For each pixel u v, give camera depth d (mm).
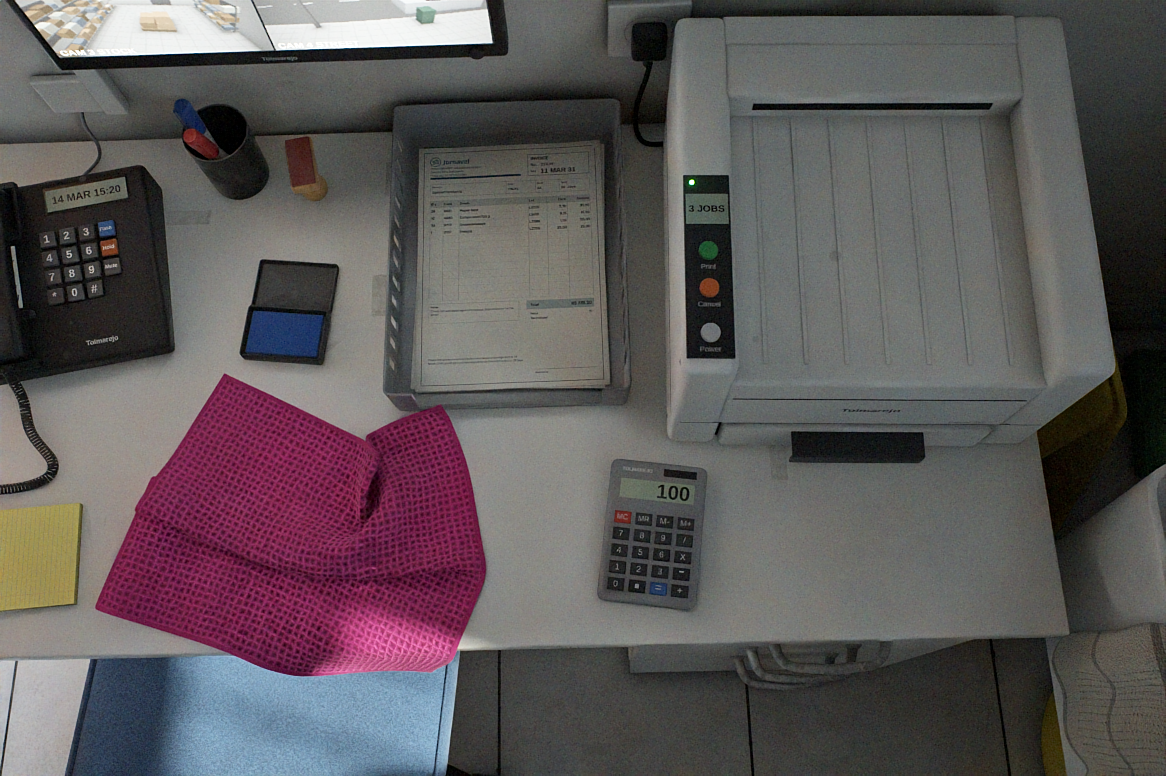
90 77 1159
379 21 991
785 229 1003
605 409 1161
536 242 1217
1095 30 1142
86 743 1334
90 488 1148
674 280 1030
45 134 1291
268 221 1245
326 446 1153
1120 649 1010
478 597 1100
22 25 1100
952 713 1753
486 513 1128
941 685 1768
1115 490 1864
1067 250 951
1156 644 959
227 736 1332
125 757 1320
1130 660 995
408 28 1002
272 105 1243
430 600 1095
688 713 1765
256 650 1087
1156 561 984
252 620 1096
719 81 1016
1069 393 963
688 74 1020
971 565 1097
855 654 1341
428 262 1214
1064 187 971
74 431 1169
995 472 1127
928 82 1012
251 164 1206
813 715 1758
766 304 980
